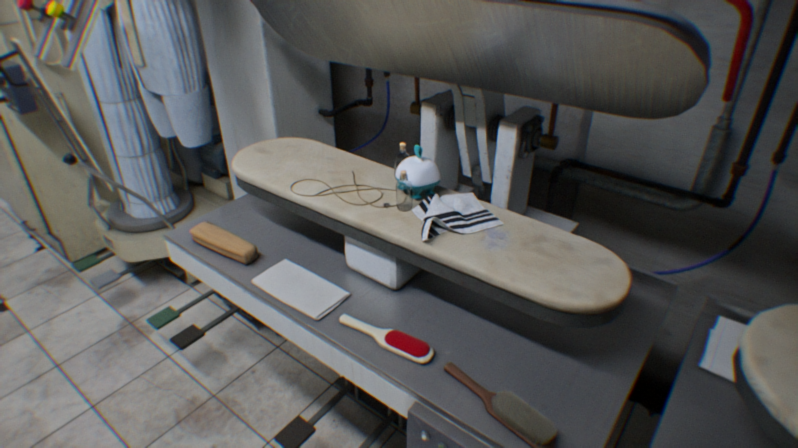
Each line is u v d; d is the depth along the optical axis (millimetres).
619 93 952
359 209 1209
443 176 1631
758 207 1454
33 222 2634
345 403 1913
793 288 1484
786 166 1367
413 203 1228
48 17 1338
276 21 1429
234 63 1855
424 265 1100
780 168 1378
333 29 1303
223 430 1815
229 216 1568
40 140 2326
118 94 2059
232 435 1797
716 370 1004
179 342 1947
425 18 1061
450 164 1642
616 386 992
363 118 2327
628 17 794
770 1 1181
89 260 2418
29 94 2046
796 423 694
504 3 905
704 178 1429
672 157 1549
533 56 988
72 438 1786
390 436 1791
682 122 1489
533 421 887
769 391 739
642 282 1235
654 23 779
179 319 2318
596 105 1019
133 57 1582
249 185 1393
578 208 1829
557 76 1004
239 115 1980
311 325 1151
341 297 1220
